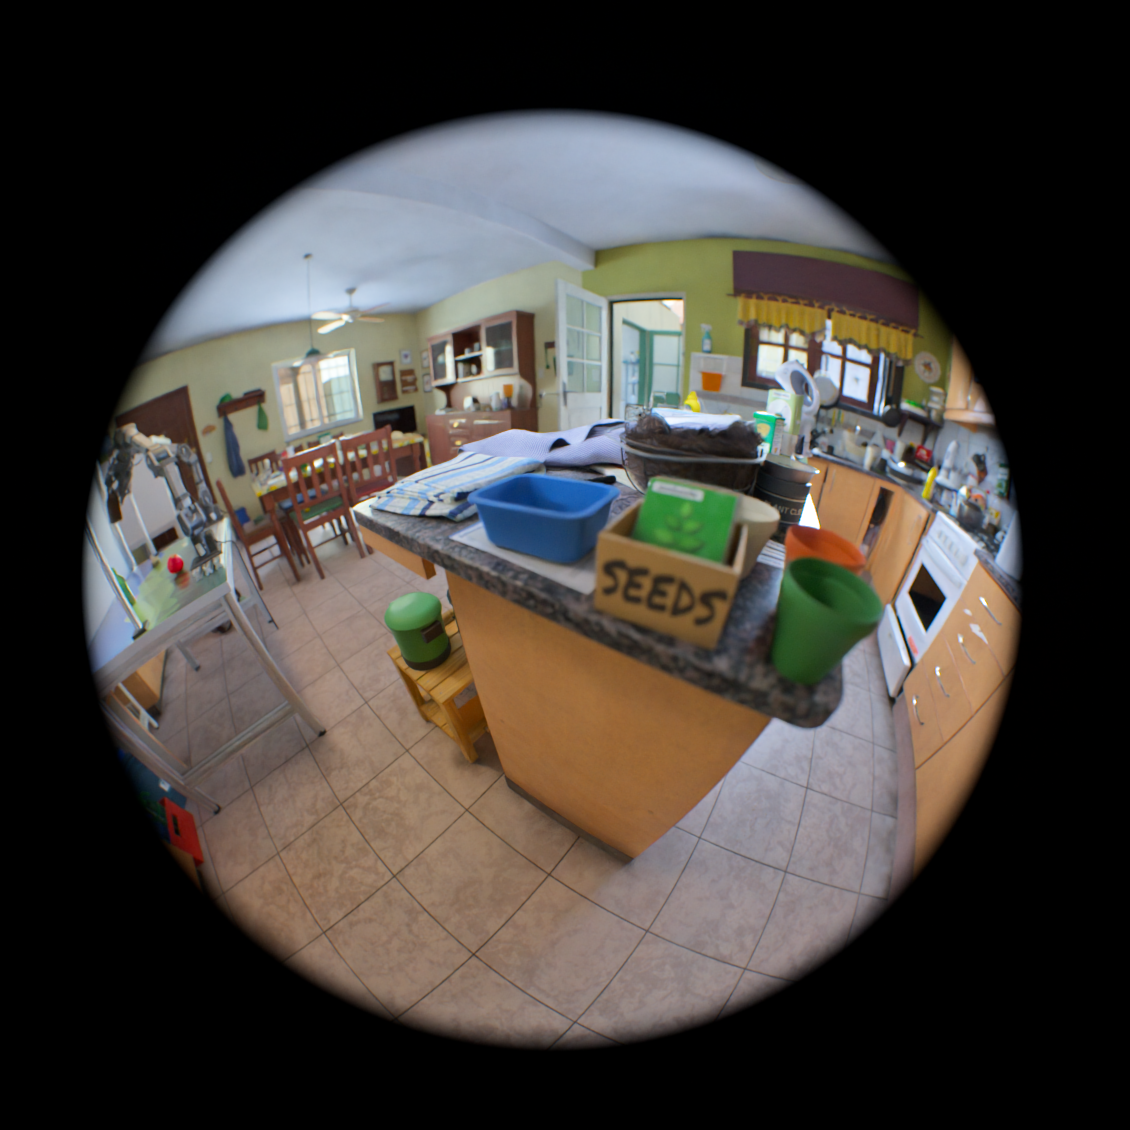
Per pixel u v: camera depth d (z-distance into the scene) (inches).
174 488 21.35
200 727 34.83
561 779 23.53
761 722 9.54
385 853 26.93
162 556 33.49
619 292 87.08
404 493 19.74
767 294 58.38
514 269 99.55
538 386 128.16
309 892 19.86
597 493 14.40
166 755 23.71
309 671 51.09
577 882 25.72
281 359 100.17
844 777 29.79
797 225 35.47
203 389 74.18
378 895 22.18
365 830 28.97
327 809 30.20
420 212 39.48
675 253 68.08
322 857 24.37
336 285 76.28
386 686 49.76
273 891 18.02
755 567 12.74
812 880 19.68
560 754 20.89
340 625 62.99
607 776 18.42
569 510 15.48
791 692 7.19
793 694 7.12
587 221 59.57
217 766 24.54
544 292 101.84
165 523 54.69
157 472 18.84
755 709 7.96
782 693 7.25
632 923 21.01
